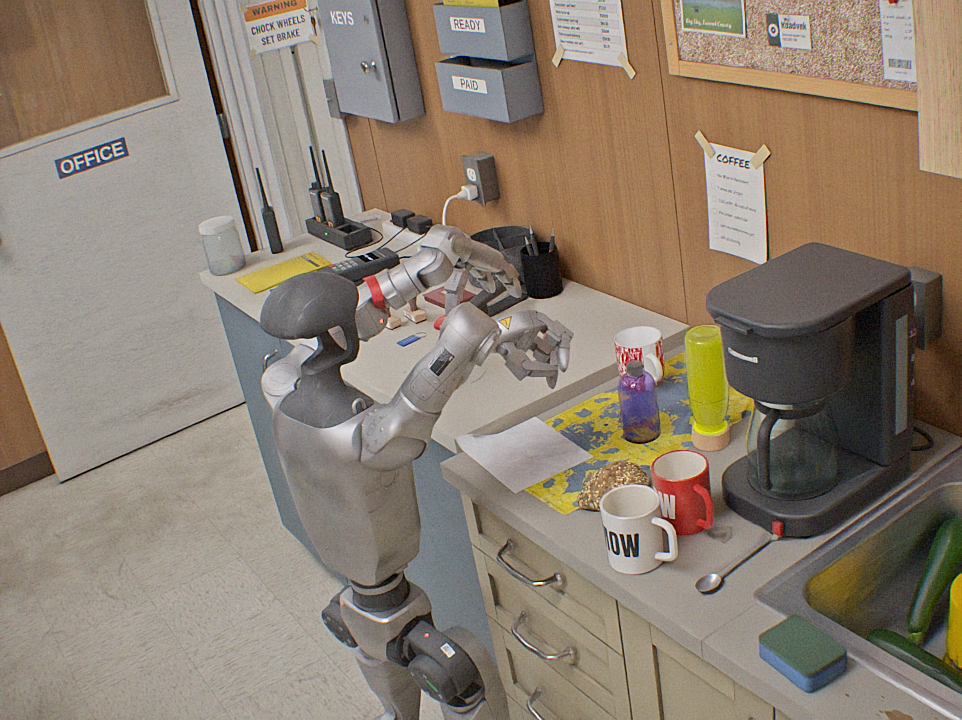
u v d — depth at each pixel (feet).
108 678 9.358
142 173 12.335
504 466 5.867
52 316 12.164
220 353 13.542
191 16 12.135
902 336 4.785
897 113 4.996
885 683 3.985
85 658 9.660
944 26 3.391
